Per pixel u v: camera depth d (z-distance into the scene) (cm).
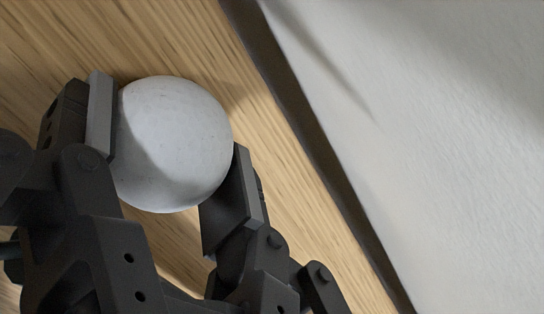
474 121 11.1
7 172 11.9
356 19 13.6
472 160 12.6
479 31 8.7
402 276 42.0
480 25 8.5
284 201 26.4
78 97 16.0
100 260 11.6
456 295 26.0
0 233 20.1
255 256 15.9
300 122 37.5
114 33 17.5
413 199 21.0
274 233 17.0
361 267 33.5
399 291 53.1
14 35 16.1
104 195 13.4
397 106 15.2
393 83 14.2
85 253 12.0
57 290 12.8
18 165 12.2
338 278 33.1
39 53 16.8
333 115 24.7
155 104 16.4
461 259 20.1
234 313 14.1
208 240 18.3
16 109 17.5
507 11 7.6
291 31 21.3
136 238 12.5
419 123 14.4
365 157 24.3
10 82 16.9
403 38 11.7
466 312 26.5
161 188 16.6
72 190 12.8
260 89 21.6
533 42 7.6
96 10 16.8
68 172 13.1
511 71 8.6
